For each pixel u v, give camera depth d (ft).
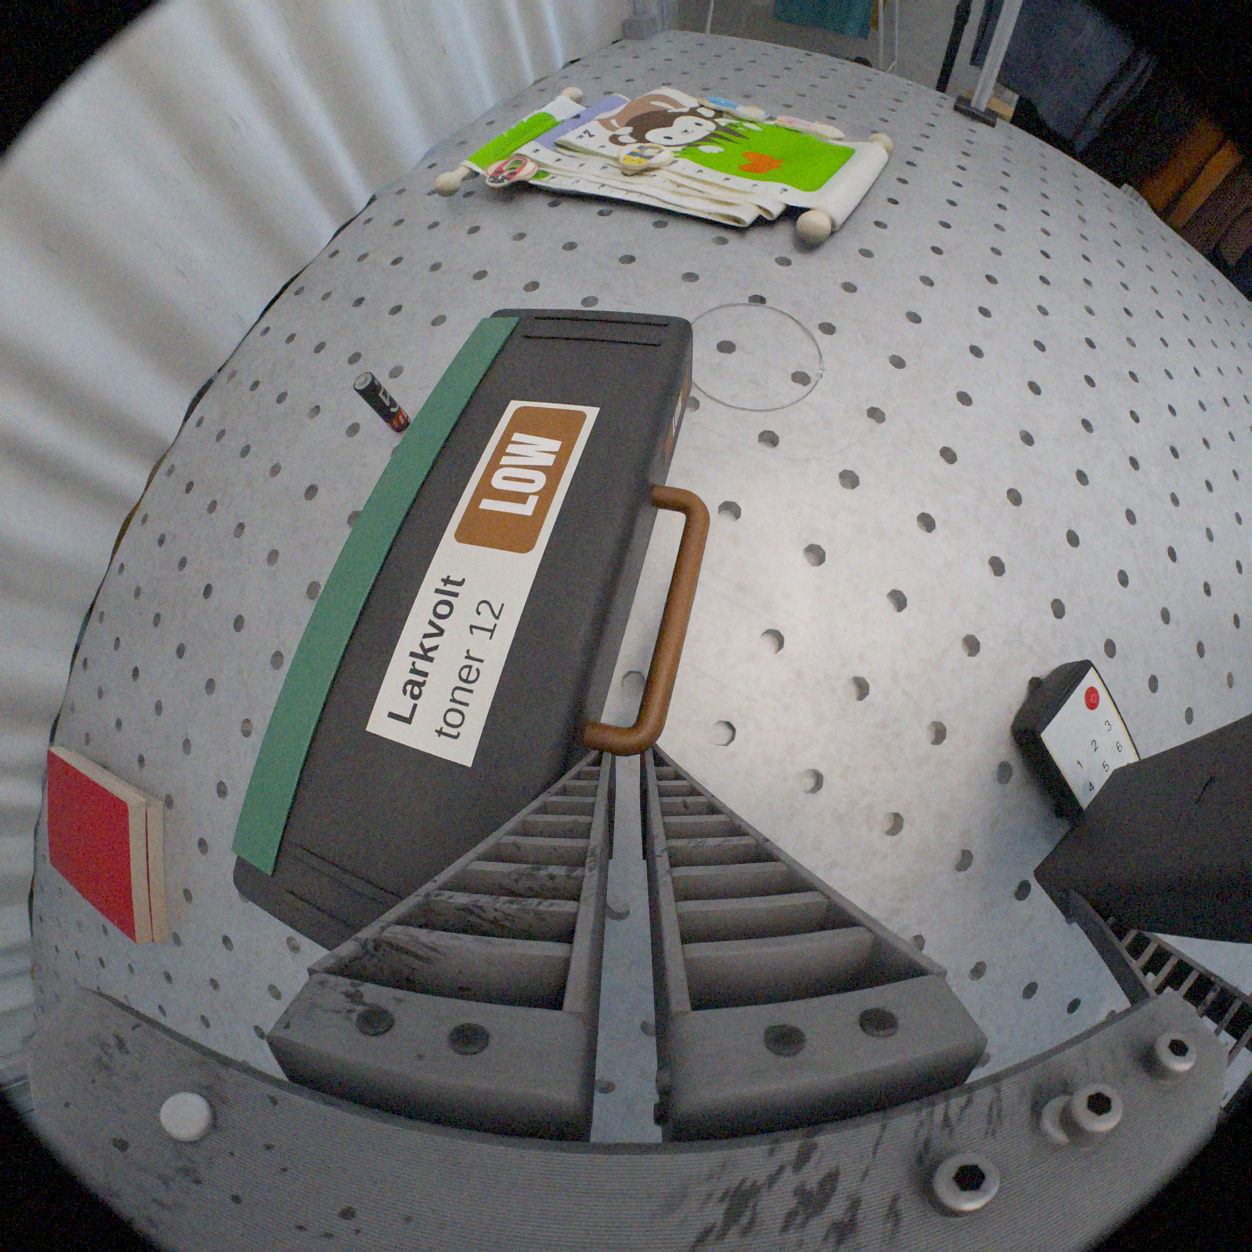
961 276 0.899
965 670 0.739
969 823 0.688
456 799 0.409
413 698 0.446
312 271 1.146
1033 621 0.737
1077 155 1.498
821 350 0.885
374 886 0.378
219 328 1.029
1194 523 0.713
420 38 0.835
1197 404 0.761
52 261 0.467
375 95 0.894
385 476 0.549
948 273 0.904
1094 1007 0.552
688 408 0.929
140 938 0.702
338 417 0.985
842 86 1.154
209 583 0.950
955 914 0.658
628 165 0.985
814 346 0.888
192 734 0.878
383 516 0.526
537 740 0.424
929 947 0.652
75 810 0.776
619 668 0.806
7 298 0.397
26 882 0.851
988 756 0.706
